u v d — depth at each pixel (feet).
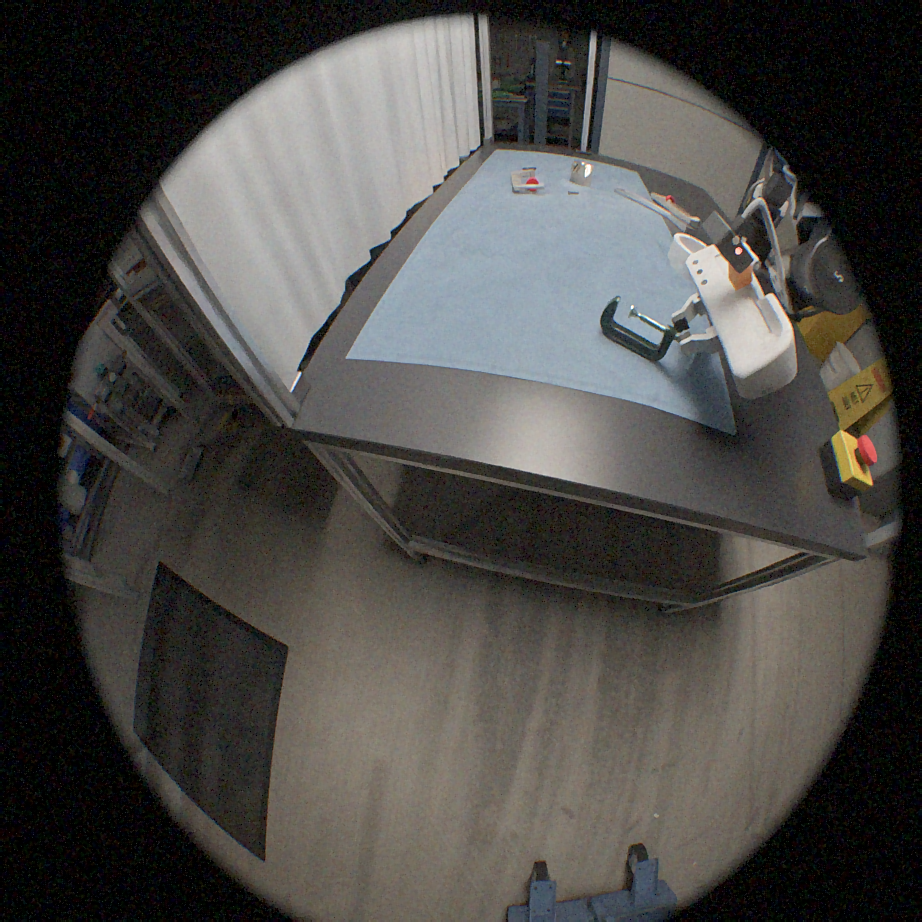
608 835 2.072
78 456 3.924
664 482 0.929
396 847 2.138
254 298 0.860
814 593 2.697
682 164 3.667
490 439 1.017
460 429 1.037
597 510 3.422
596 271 1.363
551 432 1.015
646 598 2.384
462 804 2.355
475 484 3.618
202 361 5.195
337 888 1.835
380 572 3.303
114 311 1.982
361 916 1.678
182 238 0.415
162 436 4.480
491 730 2.656
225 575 3.338
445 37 1.114
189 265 0.482
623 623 2.953
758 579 1.529
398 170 1.462
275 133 0.594
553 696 2.745
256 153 0.587
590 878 1.862
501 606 3.115
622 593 2.408
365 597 3.207
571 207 1.706
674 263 1.372
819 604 2.623
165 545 3.542
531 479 0.997
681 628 2.857
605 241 1.501
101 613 3.040
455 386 1.106
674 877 1.666
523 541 3.349
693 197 2.071
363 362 1.189
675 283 1.336
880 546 2.419
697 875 1.598
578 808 2.251
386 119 1.110
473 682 2.848
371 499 1.857
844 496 0.810
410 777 2.480
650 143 3.581
